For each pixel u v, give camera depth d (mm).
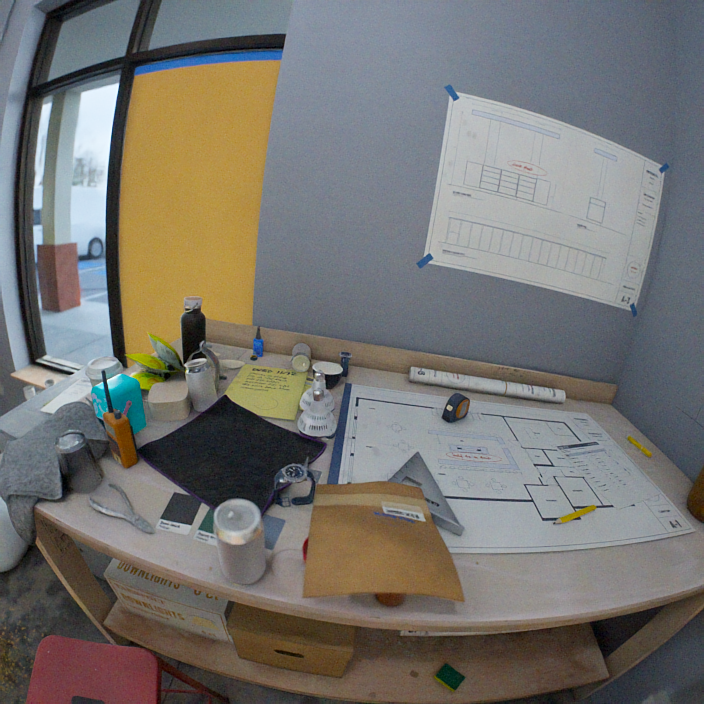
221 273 1350
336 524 444
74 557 613
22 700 378
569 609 392
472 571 471
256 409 836
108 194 1200
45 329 3140
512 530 557
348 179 1032
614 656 684
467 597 424
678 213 880
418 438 828
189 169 1195
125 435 534
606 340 1153
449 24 804
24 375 1432
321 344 1198
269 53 1012
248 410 814
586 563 479
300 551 476
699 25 493
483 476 709
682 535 516
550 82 844
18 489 390
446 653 814
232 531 358
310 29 840
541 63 821
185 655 680
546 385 1193
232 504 403
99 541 394
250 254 1316
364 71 894
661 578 419
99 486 491
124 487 508
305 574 365
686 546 483
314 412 760
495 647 829
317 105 945
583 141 906
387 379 1151
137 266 1358
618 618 813
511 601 415
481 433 886
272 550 467
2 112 895
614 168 923
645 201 947
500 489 670
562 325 1150
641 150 881
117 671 355
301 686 676
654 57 717
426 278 1132
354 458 719
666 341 948
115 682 333
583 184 962
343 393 998
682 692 393
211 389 779
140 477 543
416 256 1108
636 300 1084
